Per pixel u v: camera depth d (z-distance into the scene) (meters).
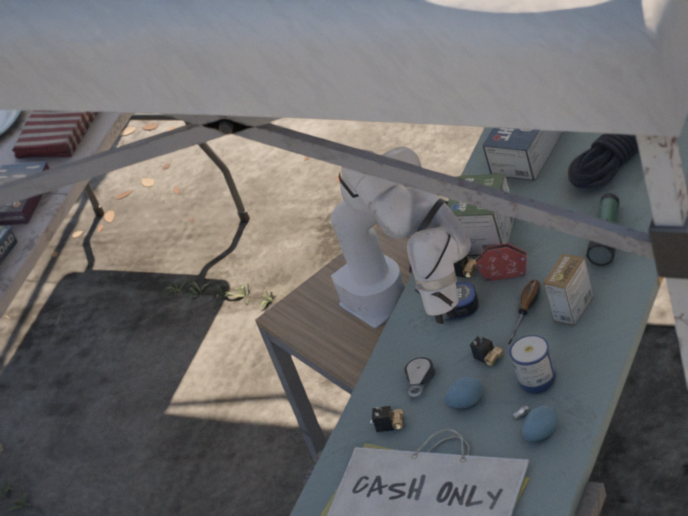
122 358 5.230
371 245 3.866
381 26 1.770
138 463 4.892
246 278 5.349
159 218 5.678
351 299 3.956
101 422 5.052
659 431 4.486
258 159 5.769
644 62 1.680
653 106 1.709
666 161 1.780
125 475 4.871
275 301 5.239
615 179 4.007
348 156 1.949
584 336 3.673
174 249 5.542
